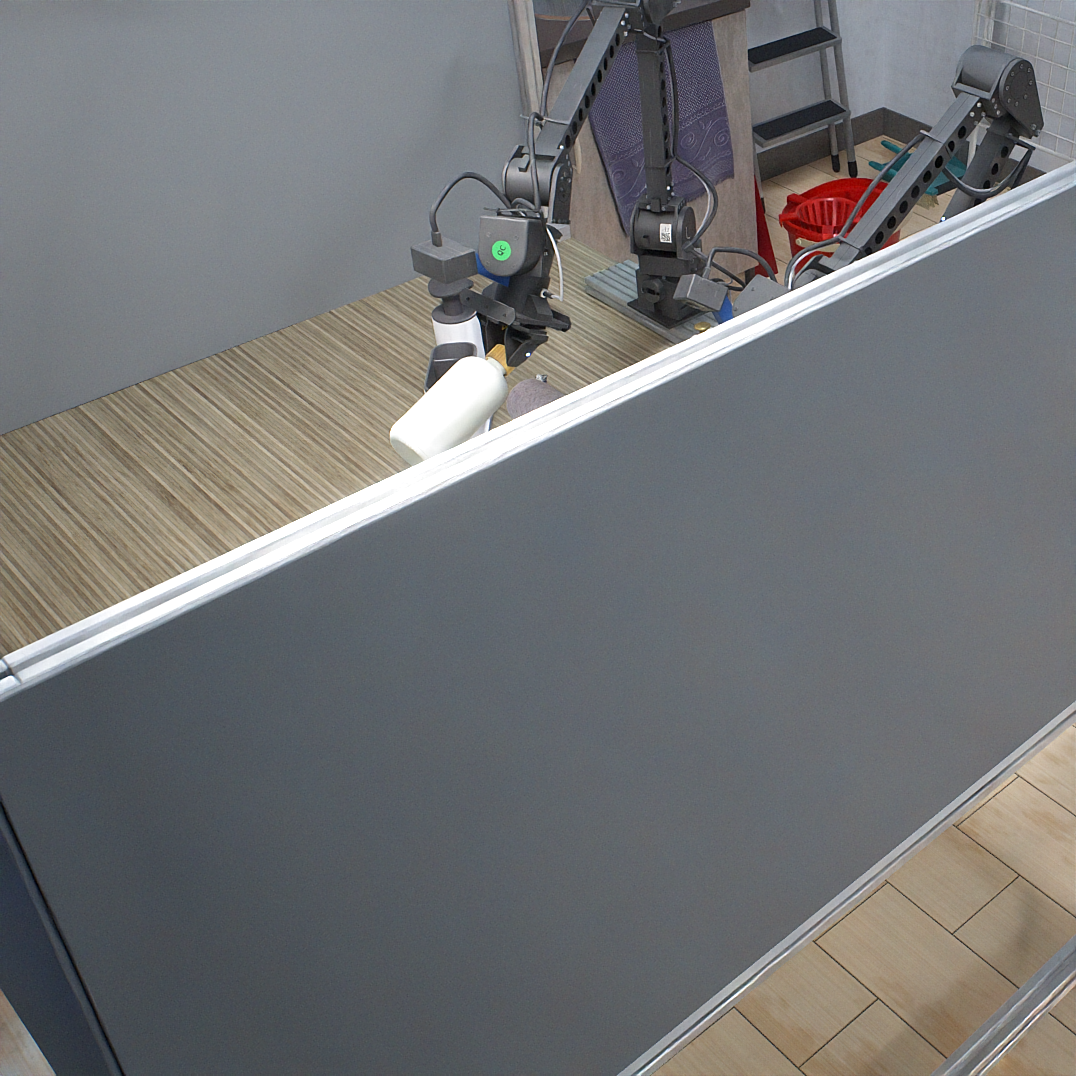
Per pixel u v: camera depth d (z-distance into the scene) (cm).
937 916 253.7
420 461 183.4
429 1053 119.0
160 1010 97.8
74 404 228.4
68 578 195.9
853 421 128.2
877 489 134.5
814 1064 230.6
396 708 102.8
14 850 86.5
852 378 125.8
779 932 151.2
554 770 117.1
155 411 228.2
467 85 257.1
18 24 203.1
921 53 496.8
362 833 104.9
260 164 235.5
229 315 241.2
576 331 250.5
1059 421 153.4
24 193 211.8
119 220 222.8
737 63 387.1
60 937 90.9
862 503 133.7
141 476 214.5
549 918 123.6
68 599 192.5
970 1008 239.3
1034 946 249.2
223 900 98.2
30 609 190.8
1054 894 258.0
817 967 244.9
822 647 137.6
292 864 101.3
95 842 89.5
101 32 211.2
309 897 103.5
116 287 226.3
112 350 229.5
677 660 123.0
